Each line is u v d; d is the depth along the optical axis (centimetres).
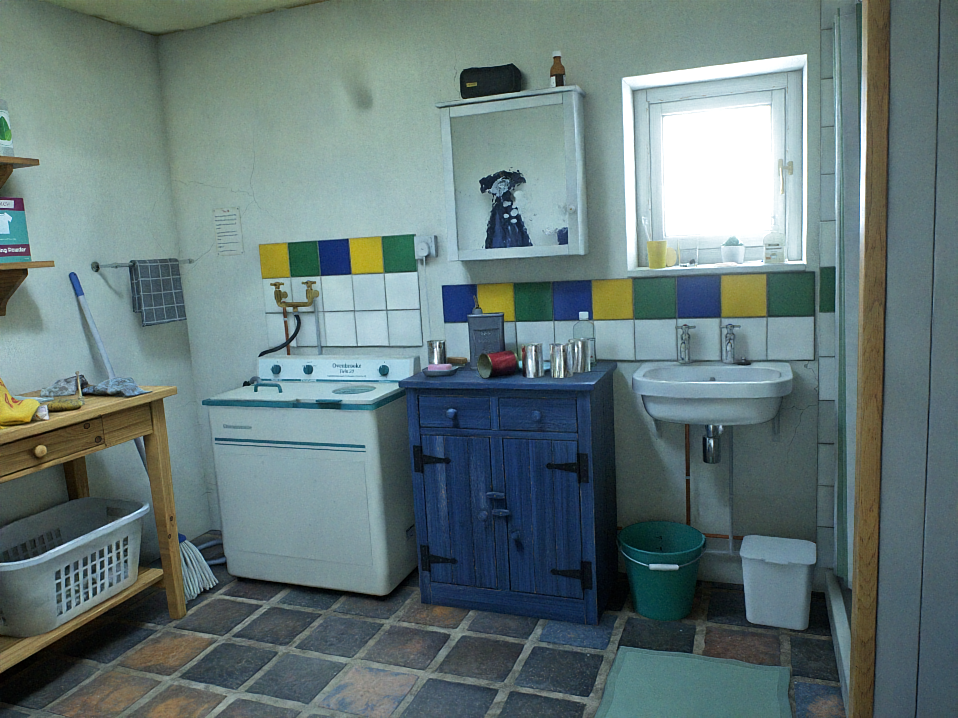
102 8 286.4
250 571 293.4
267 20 305.4
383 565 271.1
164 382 331.7
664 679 215.2
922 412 162.7
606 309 273.4
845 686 196.6
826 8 233.2
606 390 262.9
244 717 210.0
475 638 246.1
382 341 308.8
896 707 174.3
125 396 244.3
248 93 314.1
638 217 289.4
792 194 268.8
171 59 325.3
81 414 226.3
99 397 249.7
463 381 251.7
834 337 247.6
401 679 224.8
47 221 276.4
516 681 220.4
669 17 251.0
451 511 262.1
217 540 335.9
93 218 295.8
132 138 314.3
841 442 236.7
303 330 321.8
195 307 342.0
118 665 241.2
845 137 216.5
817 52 237.0
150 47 323.4
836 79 222.7
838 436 237.3
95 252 296.8
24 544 267.3
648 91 280.7
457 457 257.9
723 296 258.1
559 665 227.4
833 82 235.8
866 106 157.0
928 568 167.1
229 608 277.0
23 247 255.1
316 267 314.4
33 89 270.5
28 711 218.1
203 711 213.8
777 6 238.9
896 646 172.2
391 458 274.8
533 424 246.1
